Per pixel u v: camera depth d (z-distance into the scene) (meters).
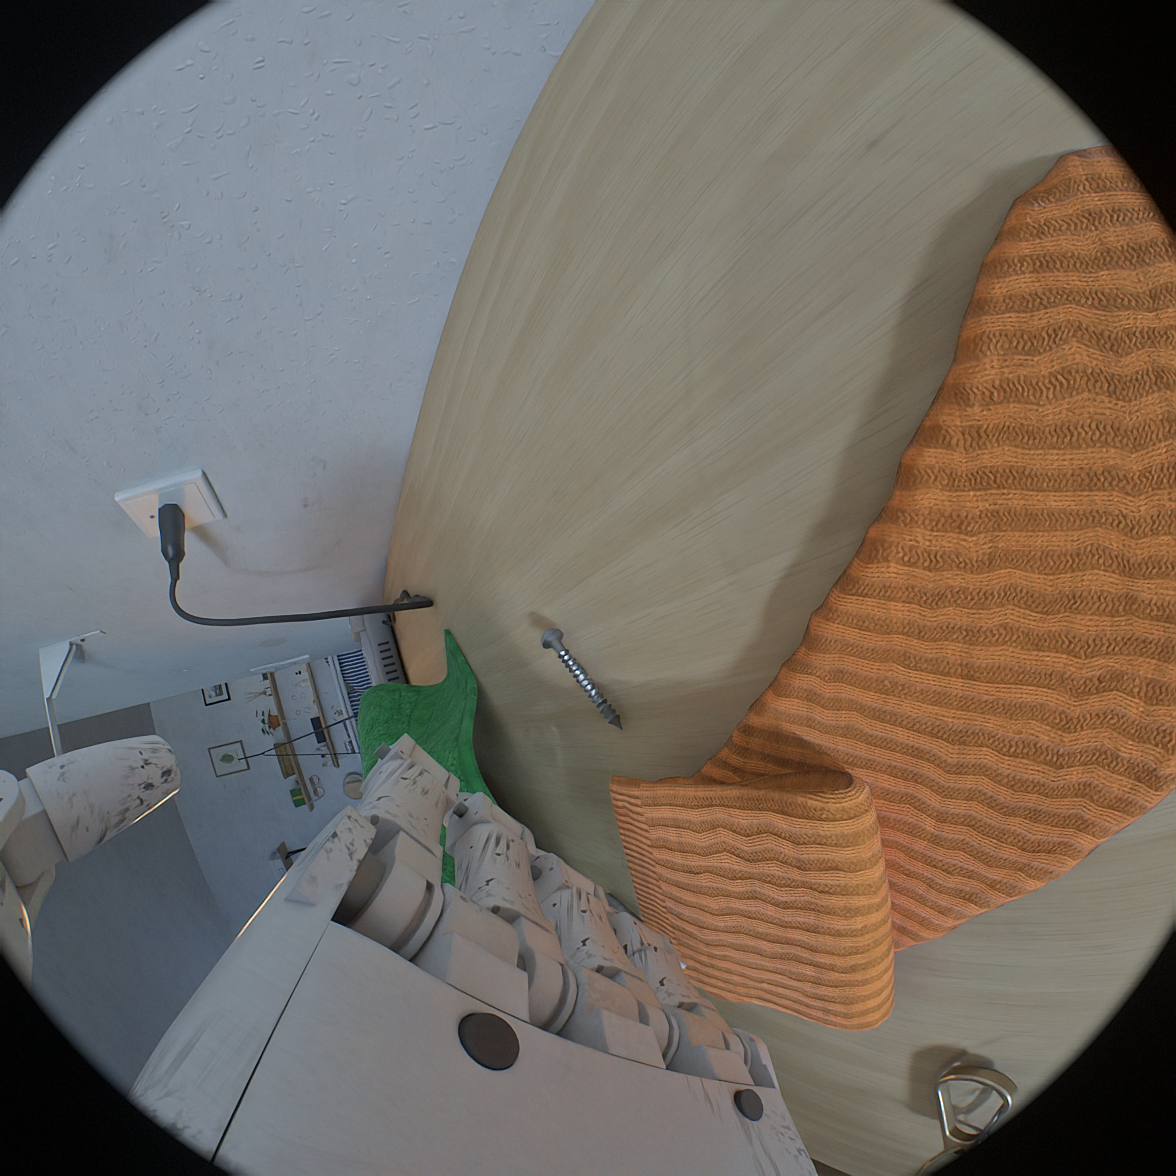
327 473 0.389
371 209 0.165
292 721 3.169
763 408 0.089
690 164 0.080
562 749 0.219
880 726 0.073
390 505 0.507
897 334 0.059
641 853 0.117
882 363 0.064
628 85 0.082
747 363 0.089
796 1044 0.104
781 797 0.080
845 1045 0.083
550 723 0.224
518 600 0.223
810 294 0.071
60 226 0.060
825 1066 0.090
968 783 0.057
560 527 0.173
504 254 0.164
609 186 0.104
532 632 0.217
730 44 0.053
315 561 0.572
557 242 0.132
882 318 0.061
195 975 1.470
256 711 2.951
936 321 0.052
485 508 0.236
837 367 0.072
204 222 0.120
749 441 0.094
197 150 0.083
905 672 0.067
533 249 0.145
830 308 0.068
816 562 0.087
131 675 0.678
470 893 0.058
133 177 0.072
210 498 0.320
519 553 0.210
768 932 0.081
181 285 0.144
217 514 0.348
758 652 0.105
